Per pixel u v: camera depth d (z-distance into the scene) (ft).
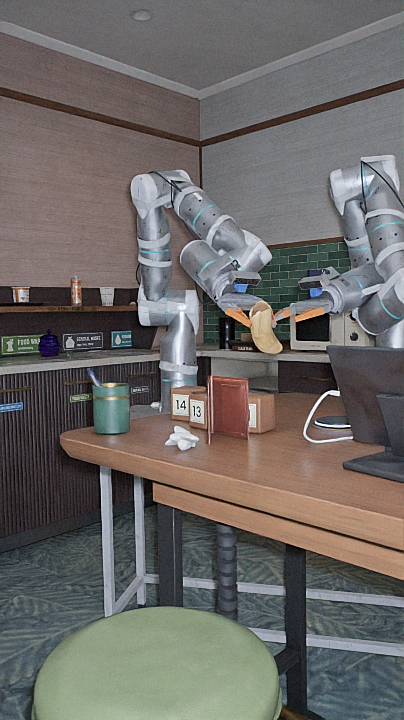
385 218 5.180
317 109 12.053
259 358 10.913
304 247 12.532
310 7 10.418
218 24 10.968
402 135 10.916
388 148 11.122
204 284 5.092
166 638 2.856
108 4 10.186
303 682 5.132
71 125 11.913
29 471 9.458
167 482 3.206
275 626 7.087
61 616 7.420
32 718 2.596
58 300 11.764
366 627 7.025
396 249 5.050
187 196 5.862
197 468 3.006
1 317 10.928
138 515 7.468
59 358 10.045
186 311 6.472
